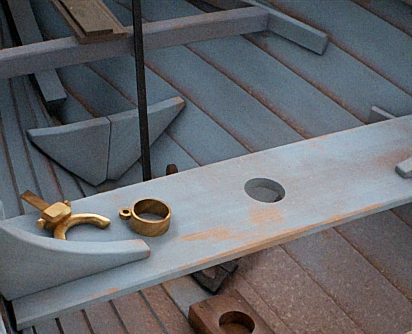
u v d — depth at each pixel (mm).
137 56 1901
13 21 2342
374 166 1780
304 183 1698
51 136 2020
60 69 2366
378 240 2002
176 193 1613
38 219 1503
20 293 1358
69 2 1904
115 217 1538
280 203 1641
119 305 1859
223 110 2172
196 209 1589
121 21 2274
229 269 2016
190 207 1590
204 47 2190
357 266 2001
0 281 1317
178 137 2210
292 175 1711
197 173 1666
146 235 1514
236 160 1717
